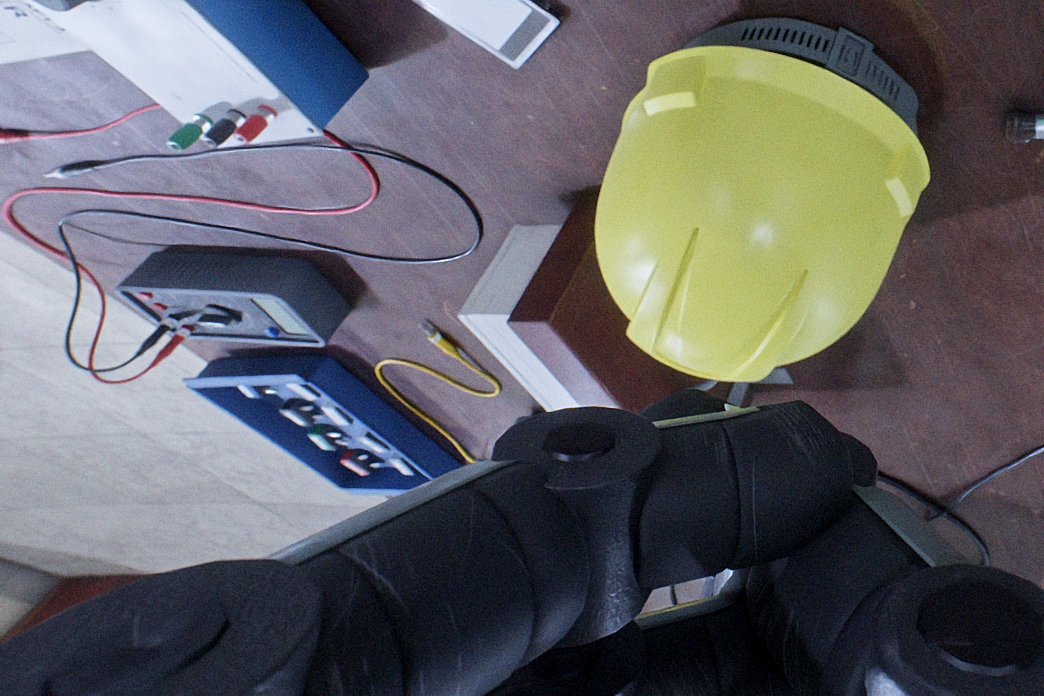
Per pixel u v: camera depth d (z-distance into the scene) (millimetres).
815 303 598
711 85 603
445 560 83
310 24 715
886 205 625
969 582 99
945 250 780
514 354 794
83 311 3312
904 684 87
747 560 105
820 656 99
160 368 3547
